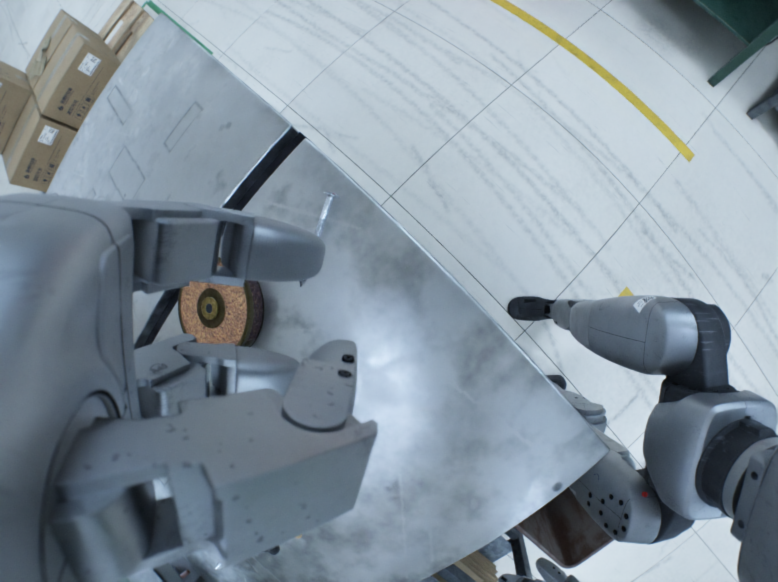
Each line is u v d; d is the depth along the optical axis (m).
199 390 0.108
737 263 0.810
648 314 0.302
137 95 0.345
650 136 0.869
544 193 0.950
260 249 0.110
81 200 0.051
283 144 0.309
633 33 0.858
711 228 0.831
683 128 0.840
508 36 0.953
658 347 0.284
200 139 0.317
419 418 0.273
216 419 0.051
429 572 0.272
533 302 0.927
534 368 0.255
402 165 1.032
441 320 0.269
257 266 0.112
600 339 0.391
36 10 1.688
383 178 1.044
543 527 0.743
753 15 0.588
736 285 0.812
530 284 0.964
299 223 0.291
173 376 0.099
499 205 0.978
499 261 0.981
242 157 0.304
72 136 1.170
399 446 0.276
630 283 0.899
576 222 0.932
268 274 0.116
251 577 0.315
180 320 0.292
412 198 1.027
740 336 0.809
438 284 0.269
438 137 1.009
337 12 1.076
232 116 0.308
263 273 0.114
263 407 0.059
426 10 1.007
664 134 0.856
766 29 0.537
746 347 0.804
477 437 0.264
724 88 0.793
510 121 0.964
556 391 0.252
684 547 0.831
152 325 0.348
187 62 0.326
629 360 0.330
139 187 0.337
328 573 0.293
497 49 0.963
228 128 0.309
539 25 0.928
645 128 0.871
